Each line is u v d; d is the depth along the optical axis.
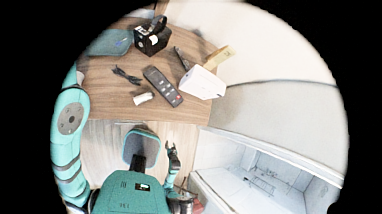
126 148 0.655
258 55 0.224
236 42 0.194
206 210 1.091
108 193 0.139
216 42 0.226
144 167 0.659
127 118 0.201
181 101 0.264
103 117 0.148
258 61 0.269
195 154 1.506
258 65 0.302
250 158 2.436
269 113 0.459
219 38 0.194
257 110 0.540
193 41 0.192
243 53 0.256
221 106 0.879
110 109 0.157
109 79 0.116
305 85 0.178
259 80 0.455
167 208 0.241
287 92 0.309
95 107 0.119
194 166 1.595
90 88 0.082
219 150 1.853
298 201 0.879
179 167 0.445
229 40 0.193
